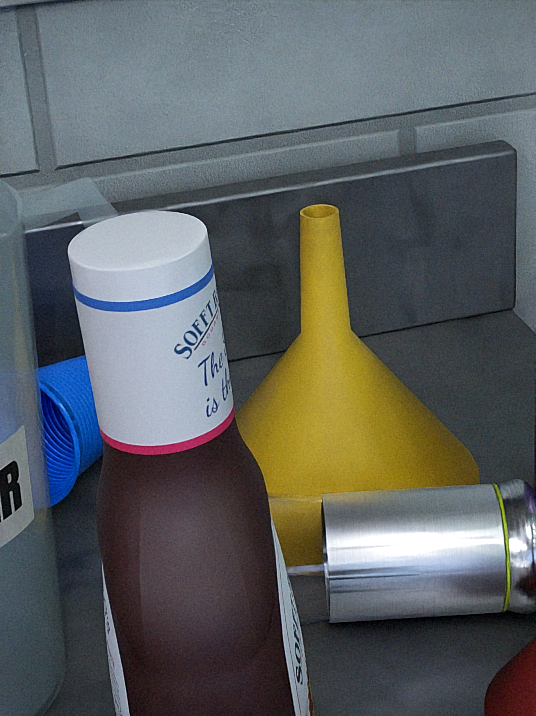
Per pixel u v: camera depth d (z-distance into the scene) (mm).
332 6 840
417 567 633
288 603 480
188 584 452
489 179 877
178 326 436
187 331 439
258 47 839
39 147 831
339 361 707
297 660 479
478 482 742
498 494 647
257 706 458
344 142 877
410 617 652
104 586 477
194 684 453
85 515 755
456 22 863
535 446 671
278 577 473
